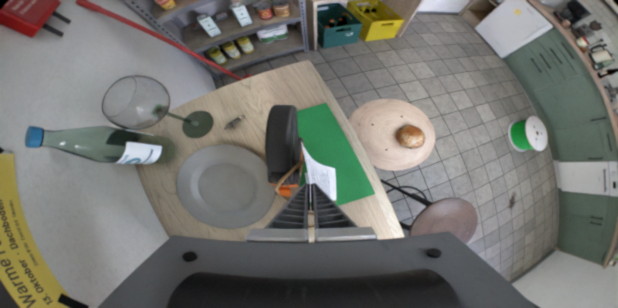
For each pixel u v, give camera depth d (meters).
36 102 0.137
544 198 1.311
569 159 1.034
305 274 0.058
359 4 1.146
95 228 0.218
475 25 1.277
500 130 1.334
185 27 0.919
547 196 1.309
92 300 0.124
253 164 0.361
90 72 0.272
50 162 0.169
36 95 0.134
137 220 0.326
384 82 1.363
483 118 1.339
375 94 1.365
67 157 0.208
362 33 1.299
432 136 0.648
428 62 1.351
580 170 0.914
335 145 0.371
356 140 0.373
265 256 0.069
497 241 1.331
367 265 0.062
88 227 0.205
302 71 0.376
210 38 0.912
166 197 0.384
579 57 0.466
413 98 1.356
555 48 0.632
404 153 0.648
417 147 0.614
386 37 1.337
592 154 0.741
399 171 1.361
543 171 1.313
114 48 0.352
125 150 0.243
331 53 1.373
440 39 1.345
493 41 1.206
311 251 0.073
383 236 0.372
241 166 0.370
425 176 1.355
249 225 0.379
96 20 0.238
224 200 0.374
